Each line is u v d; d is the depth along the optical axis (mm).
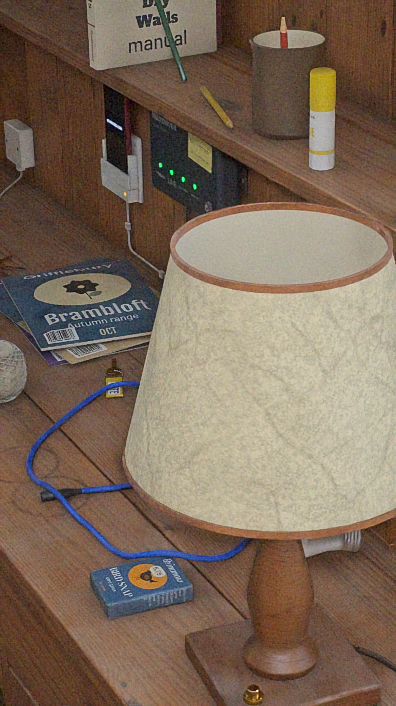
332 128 1554
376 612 1582
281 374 1232
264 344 1229
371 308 1248
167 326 1286
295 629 1434
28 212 2582
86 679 1630
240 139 1660
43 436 1903
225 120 1698
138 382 2020
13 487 1812
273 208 1375
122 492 1800
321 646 1491
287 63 1614
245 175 2019
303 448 1245
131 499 1783
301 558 1417
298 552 1413
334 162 1590
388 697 1464
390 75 1693
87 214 2521
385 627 1559
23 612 1772
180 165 2104
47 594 1622
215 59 1942
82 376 2056
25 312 2197
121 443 1897
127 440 1372
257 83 1643
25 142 2647
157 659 1522
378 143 1638
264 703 1419
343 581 1631
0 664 1918
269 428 1242
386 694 1468
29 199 2635
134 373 2060
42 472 1840
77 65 1971
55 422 1947
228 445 1254
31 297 2229
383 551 1678
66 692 1699
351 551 1669
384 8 1674
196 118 1725
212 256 1387
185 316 1262
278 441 1244
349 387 1246
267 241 1398
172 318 1278
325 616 1533
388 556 1670
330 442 1248
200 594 1616
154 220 2303
